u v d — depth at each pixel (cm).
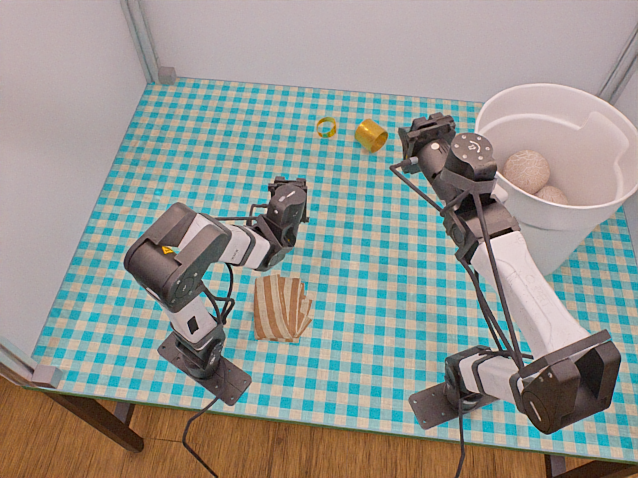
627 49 125.8
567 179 117.8
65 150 111.8
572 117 108.9
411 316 111.7
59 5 103.8
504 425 99.6
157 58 146.2
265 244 90.5
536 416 67.4
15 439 165.5
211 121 142.4
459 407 94.8
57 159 109.1
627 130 100.0
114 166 133.8
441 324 110.7
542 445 97.6
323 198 128.5
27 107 97.3
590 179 111.5
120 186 130.3
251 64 145.3
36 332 107.9
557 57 131.8
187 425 98.1
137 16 131.8
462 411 95.0
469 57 135.0
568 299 113.9
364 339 108.9
